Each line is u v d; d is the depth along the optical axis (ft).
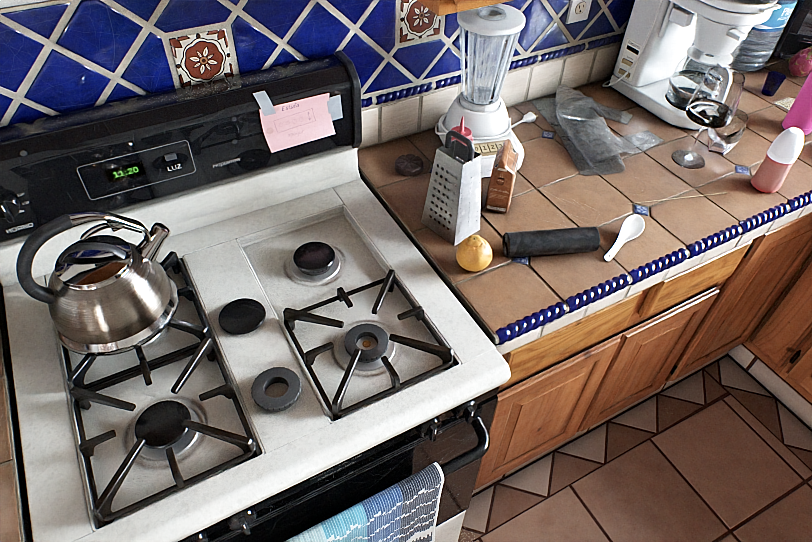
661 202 4.470
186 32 3.577
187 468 3.009
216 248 4.007
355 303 3.800
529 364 4.201
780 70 5.972
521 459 5.560
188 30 3.575
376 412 3.179
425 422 3.329
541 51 5.099
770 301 6.192
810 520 5.872
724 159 4.870
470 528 5.730
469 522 5.764
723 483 6.111
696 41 4.847
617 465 6.214
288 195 4.374
